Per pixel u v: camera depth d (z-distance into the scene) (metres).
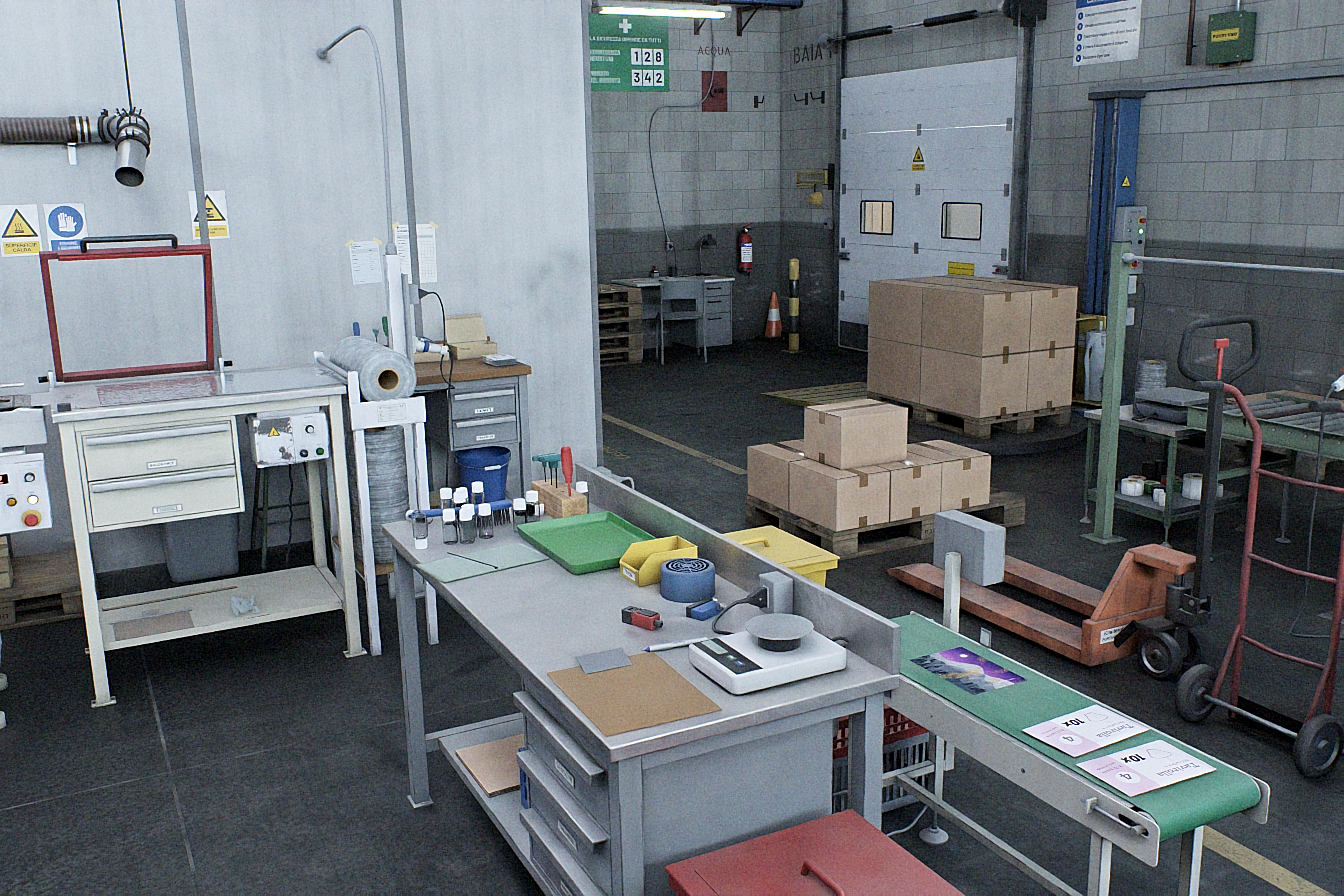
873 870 2.123
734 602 2.587
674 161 12.337
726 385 10.359
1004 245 9.970
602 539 3.213
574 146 6.445
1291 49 7.588
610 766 2.130
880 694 2.346
